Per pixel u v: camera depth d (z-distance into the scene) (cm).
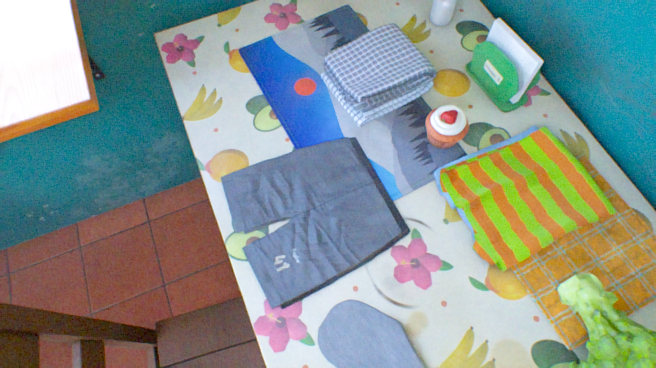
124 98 113.3
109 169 136.2
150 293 143.1
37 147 116.1
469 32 90.4
